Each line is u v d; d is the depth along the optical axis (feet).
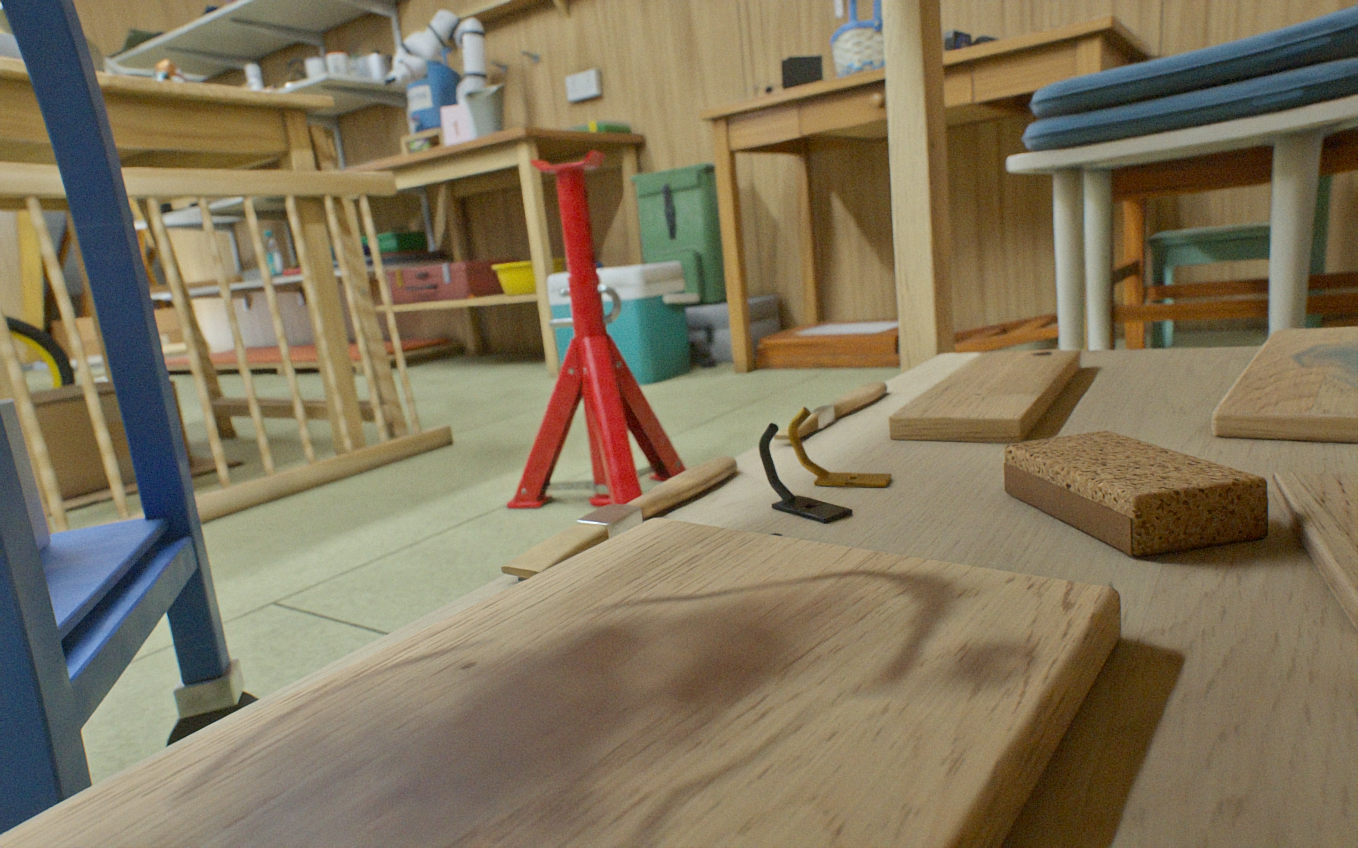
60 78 1.885
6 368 4.342
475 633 1.071
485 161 9.417
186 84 4.870
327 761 0.820
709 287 9.349
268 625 3.266
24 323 8.396
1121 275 5.579
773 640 0.957
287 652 3.002
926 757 0.725
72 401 5.792
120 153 6.524
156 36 13.531
